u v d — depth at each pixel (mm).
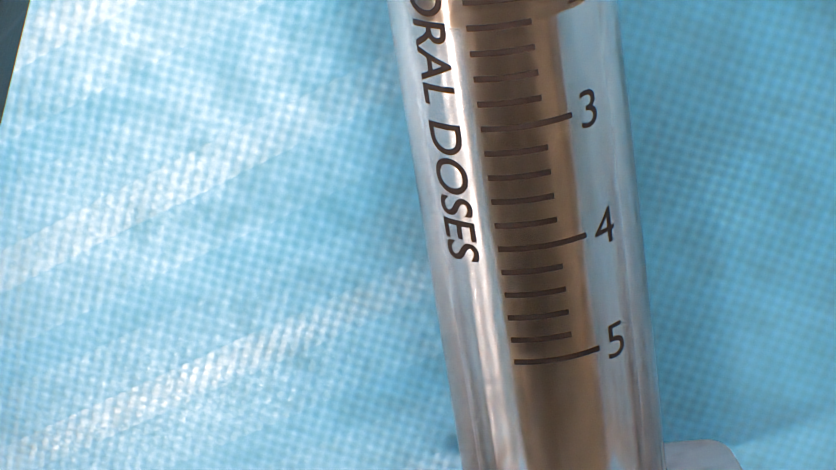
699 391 144
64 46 136
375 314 145
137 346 149
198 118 139
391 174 140
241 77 137
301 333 147
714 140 136
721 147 136
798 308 140
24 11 82
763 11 131
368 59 136
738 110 134
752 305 141
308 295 145
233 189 141
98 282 146
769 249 139
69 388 151
